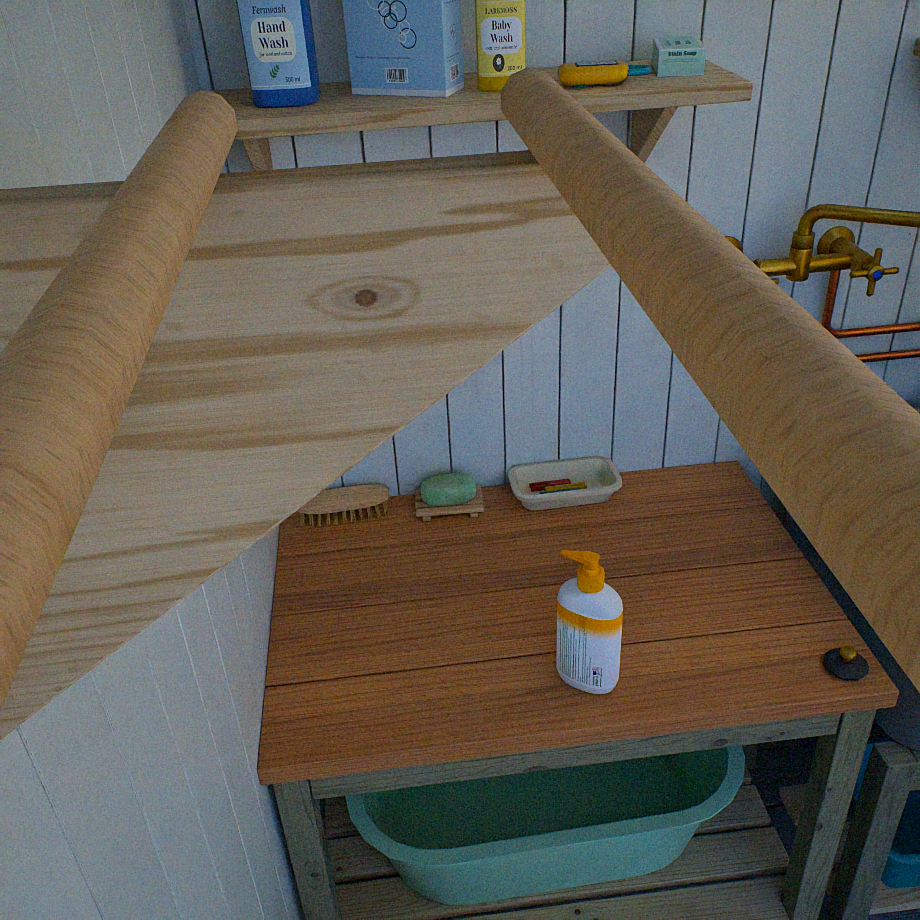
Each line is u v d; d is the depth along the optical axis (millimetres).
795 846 1419
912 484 110
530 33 1218
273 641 1295
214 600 969
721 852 1579
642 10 1219
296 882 1266
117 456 365
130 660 668
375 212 325
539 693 1190
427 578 1396
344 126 1062
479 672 1226
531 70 346
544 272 344
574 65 1107
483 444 1556
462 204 327
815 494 121
